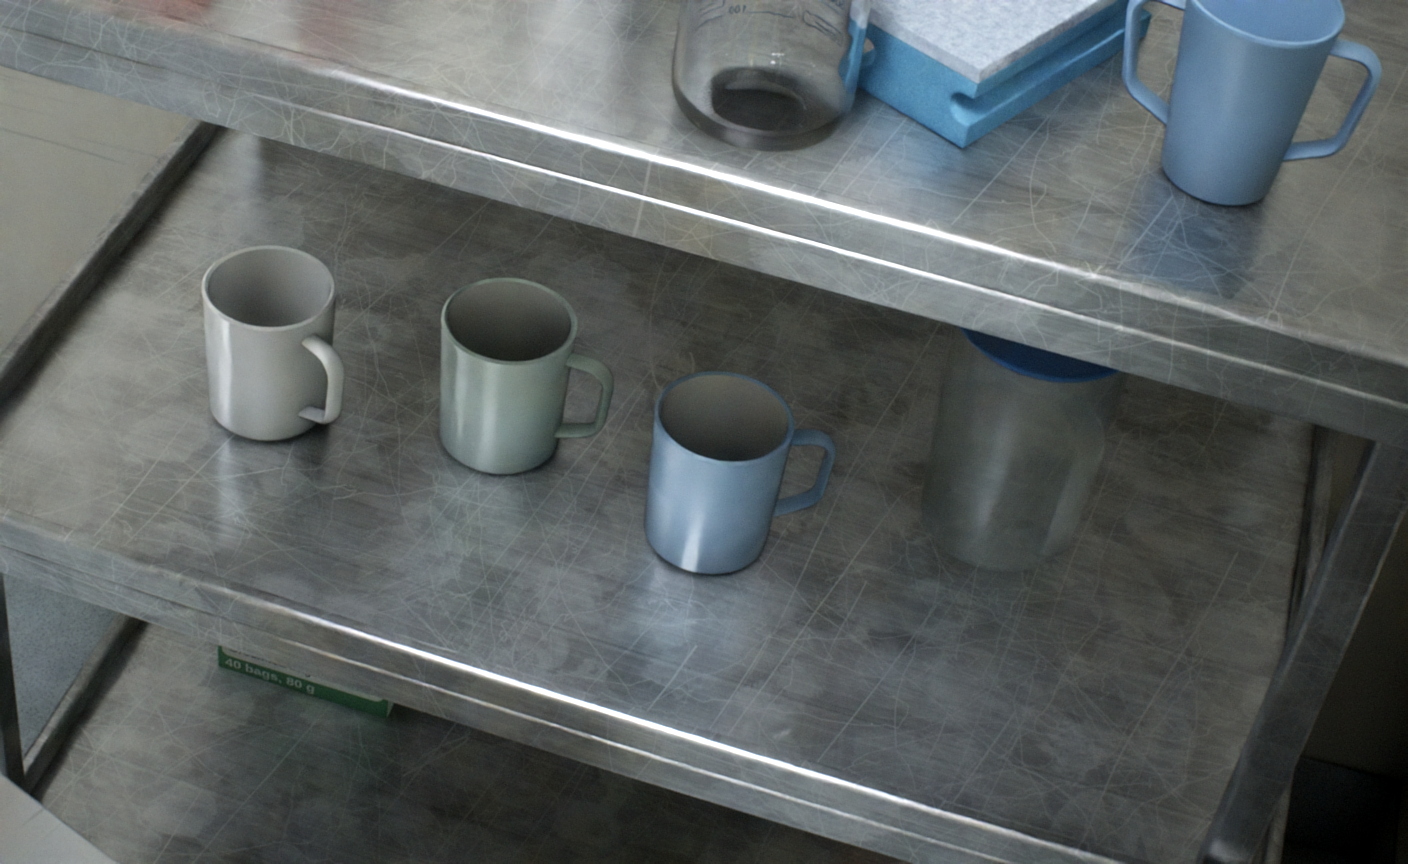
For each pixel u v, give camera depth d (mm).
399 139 1109
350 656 1333
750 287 1617
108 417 1471
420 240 1630
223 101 1131
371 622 1358
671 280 1617
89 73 1148
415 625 1359
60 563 1372
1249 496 1492
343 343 1542
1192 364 1035
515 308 1468
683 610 1383
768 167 1106
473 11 1189
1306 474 1512
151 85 1140
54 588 1387
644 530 1424
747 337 1577
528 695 1302
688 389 1404
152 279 1576
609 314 1584
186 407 1484
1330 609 1109
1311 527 1442
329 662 1342
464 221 1649
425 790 1721
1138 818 1284
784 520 1447
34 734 1929
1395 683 1803
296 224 1633
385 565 1393
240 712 1764
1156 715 1344
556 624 1367
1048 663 1370
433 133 1100
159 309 1554
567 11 1195
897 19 1129
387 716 1771
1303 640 1125
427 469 1458
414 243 1627
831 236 1060
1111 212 1100
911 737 1320
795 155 1115
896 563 1425
